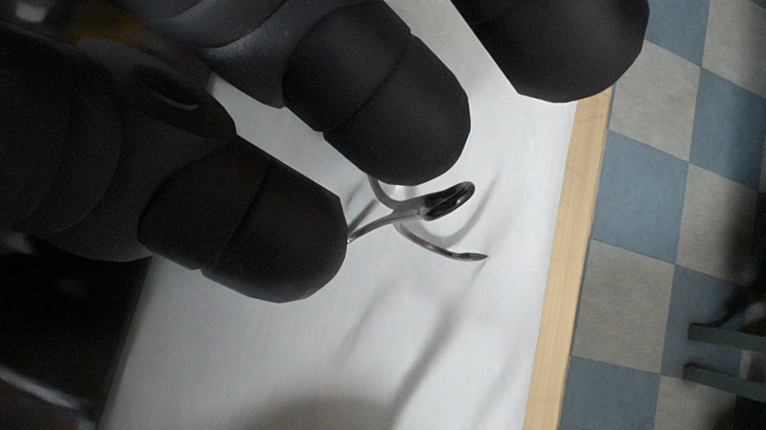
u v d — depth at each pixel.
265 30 0.058
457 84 0.070
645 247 1.330
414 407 0.112
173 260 0.065
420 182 0.073
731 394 1.401
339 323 0.108
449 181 0.120
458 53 0.124
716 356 1.391
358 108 0.064
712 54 1.484
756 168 1.514
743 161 1.496
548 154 0.131
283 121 0.107
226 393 0.099
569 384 1.208
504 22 0.055
